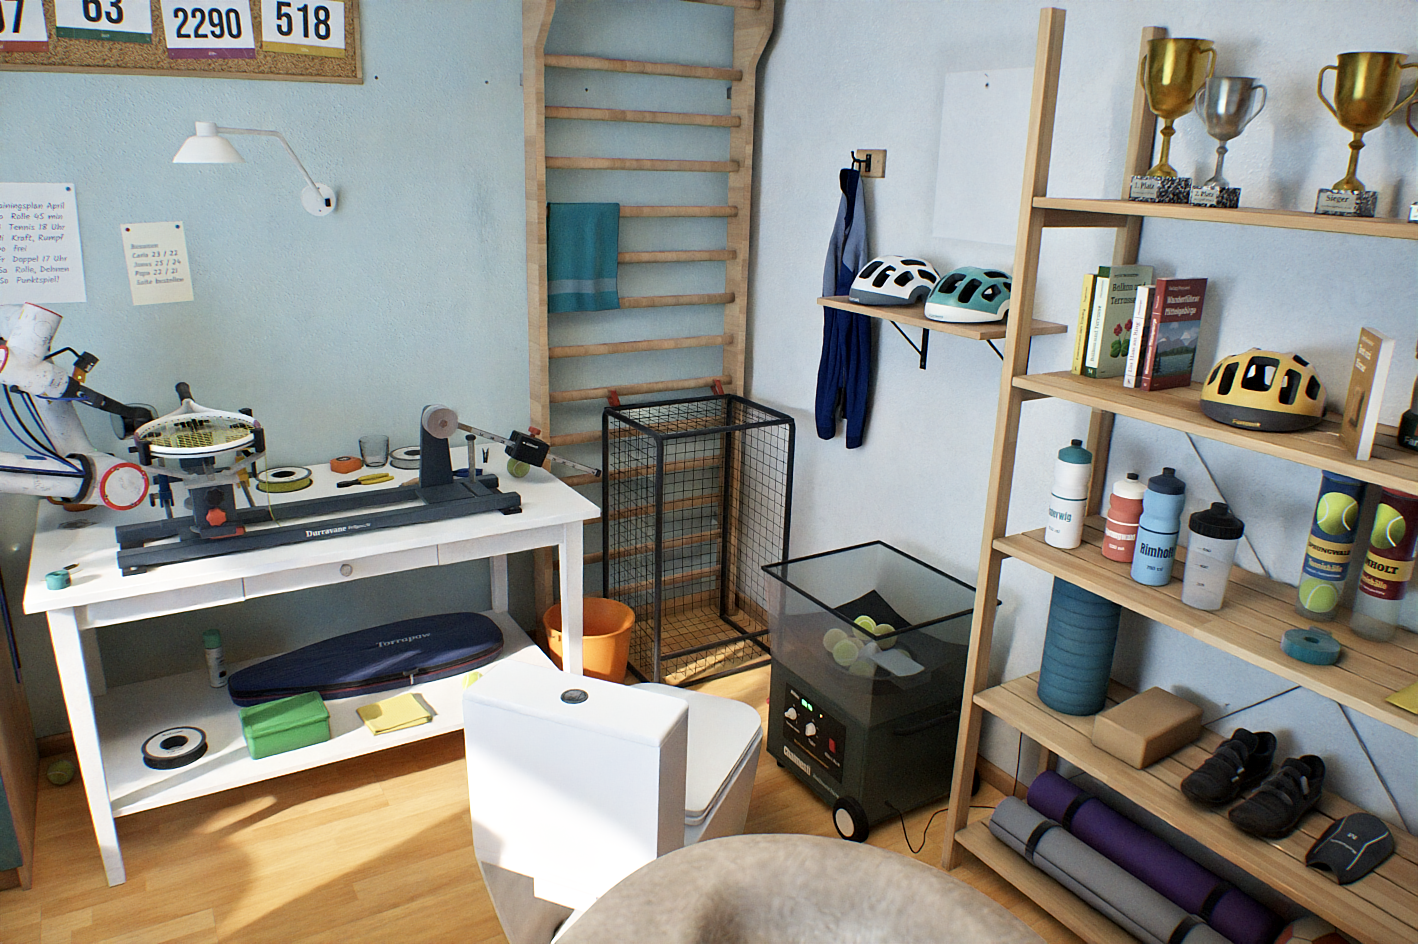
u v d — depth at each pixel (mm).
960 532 2733
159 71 2412
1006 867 2234
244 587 2215
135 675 2784
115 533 2318
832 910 1294
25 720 2541
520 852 1786
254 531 2250
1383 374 1449
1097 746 2032
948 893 1244
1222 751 1890
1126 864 2162
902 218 2765
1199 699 2153
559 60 2854
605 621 3247
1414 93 1510
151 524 2269
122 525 2369
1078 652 2113
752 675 3302
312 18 2565
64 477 2179
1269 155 1864
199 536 2206
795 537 3428
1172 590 1888
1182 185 1877
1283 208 1856
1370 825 1734
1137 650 2280
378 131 2740
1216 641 1699
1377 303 1734
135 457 2636
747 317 3504
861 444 2999
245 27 2489
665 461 3543
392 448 3008
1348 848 1677
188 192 2533
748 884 1318
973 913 1214
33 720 2668
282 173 2640
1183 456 2114
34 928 2088
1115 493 2001
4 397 2435
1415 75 1625
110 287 2497
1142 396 1877
